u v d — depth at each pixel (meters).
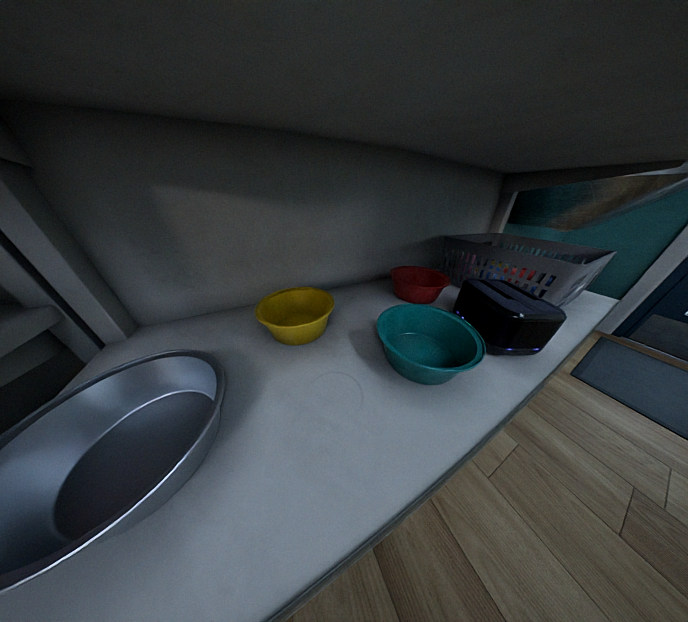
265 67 0.136
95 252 0.236
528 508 0.412
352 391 0.204
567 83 0.138
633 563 0.332
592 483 0.446
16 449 0.112
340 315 0.341
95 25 0.096
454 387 0.207
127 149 0.207
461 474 0.478
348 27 0.103
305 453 0.150
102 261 0.243
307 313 0.341
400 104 0.189
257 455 0.148
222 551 0.103
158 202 0.242
